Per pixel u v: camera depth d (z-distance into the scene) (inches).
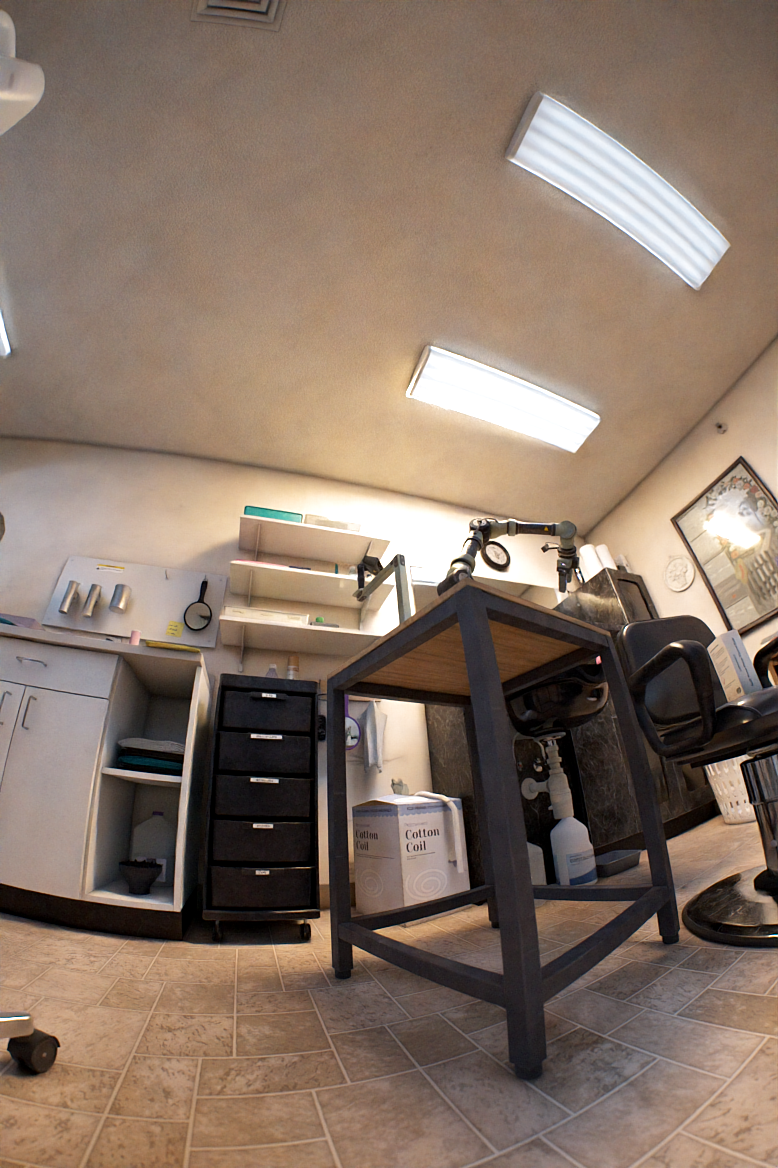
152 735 53.95
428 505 105.36
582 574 104.62
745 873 24.59
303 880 36.87
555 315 62.43
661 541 93.54
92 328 57.19
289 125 34.67
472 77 28.82
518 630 32.66
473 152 38.77
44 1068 7.23
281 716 47.02
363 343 68.30
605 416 82.62
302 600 75.54
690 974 14.57
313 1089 10.45
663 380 72.37
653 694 35.77
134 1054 10.78
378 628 78.85
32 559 61.16
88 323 56.12
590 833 52.67
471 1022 16.22
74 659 39.99
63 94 22.33
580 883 42.92
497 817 18.13
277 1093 9.92
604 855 52.06
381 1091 10.38
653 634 40.44
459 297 60.52
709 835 49.33
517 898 15.29
